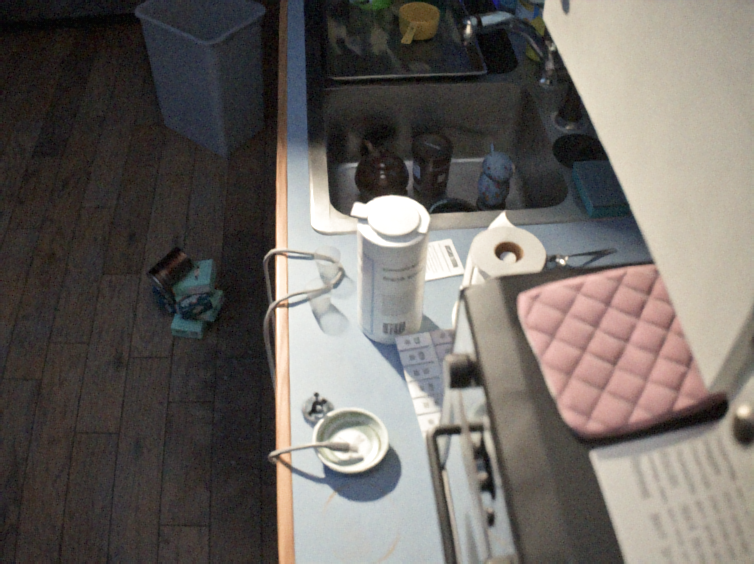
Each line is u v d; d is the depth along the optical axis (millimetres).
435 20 1709
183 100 2806
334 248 1270
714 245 506
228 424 2025
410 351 1089
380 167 1568
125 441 1969
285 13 1831
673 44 560
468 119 1663
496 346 675
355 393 1061
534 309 686
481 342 684
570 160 1423
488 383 652
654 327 667
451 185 1662
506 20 1476
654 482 555
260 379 2139
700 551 503
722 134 492
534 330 668
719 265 499
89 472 1887
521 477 579
